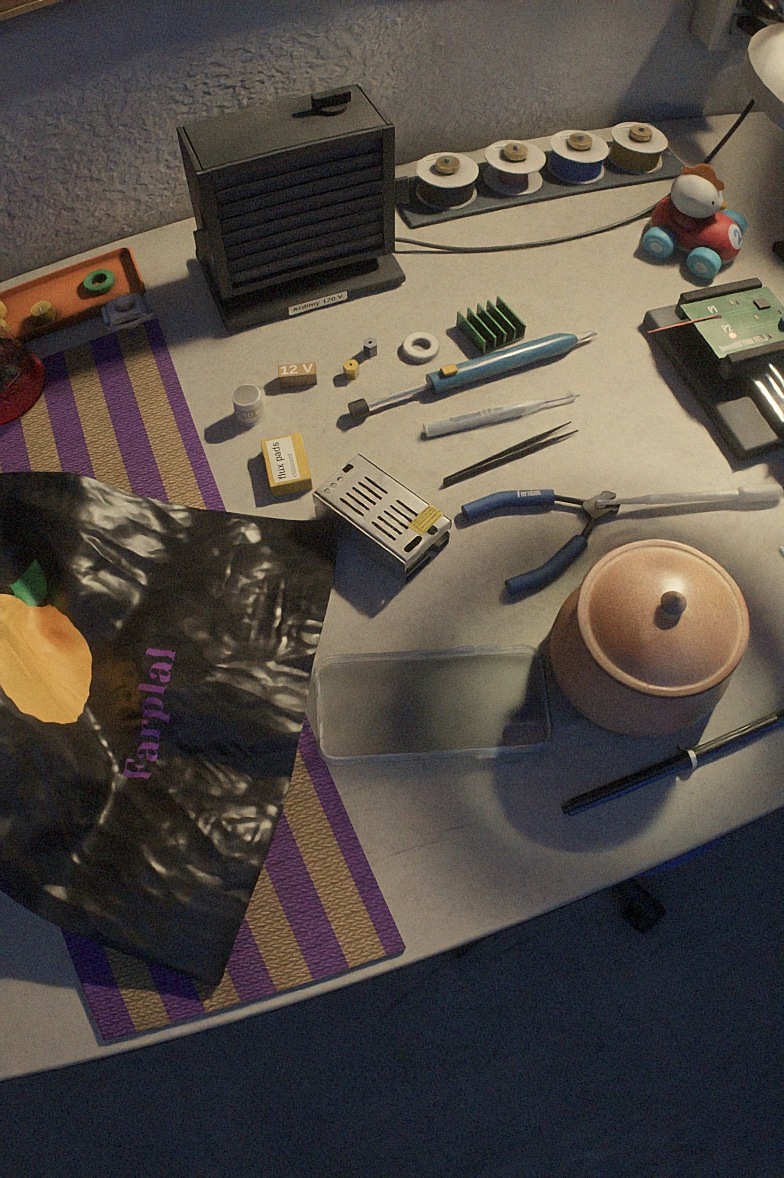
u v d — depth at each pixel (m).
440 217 0.829
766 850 1.348
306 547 0.682
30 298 0.792
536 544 0.697
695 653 0.566
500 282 0.803
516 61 0.788
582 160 0.827
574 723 0.642
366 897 0.588
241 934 0.576
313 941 0.575
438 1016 1.248
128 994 0.556
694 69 0.857
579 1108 1.190
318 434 0.733
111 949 0.568
